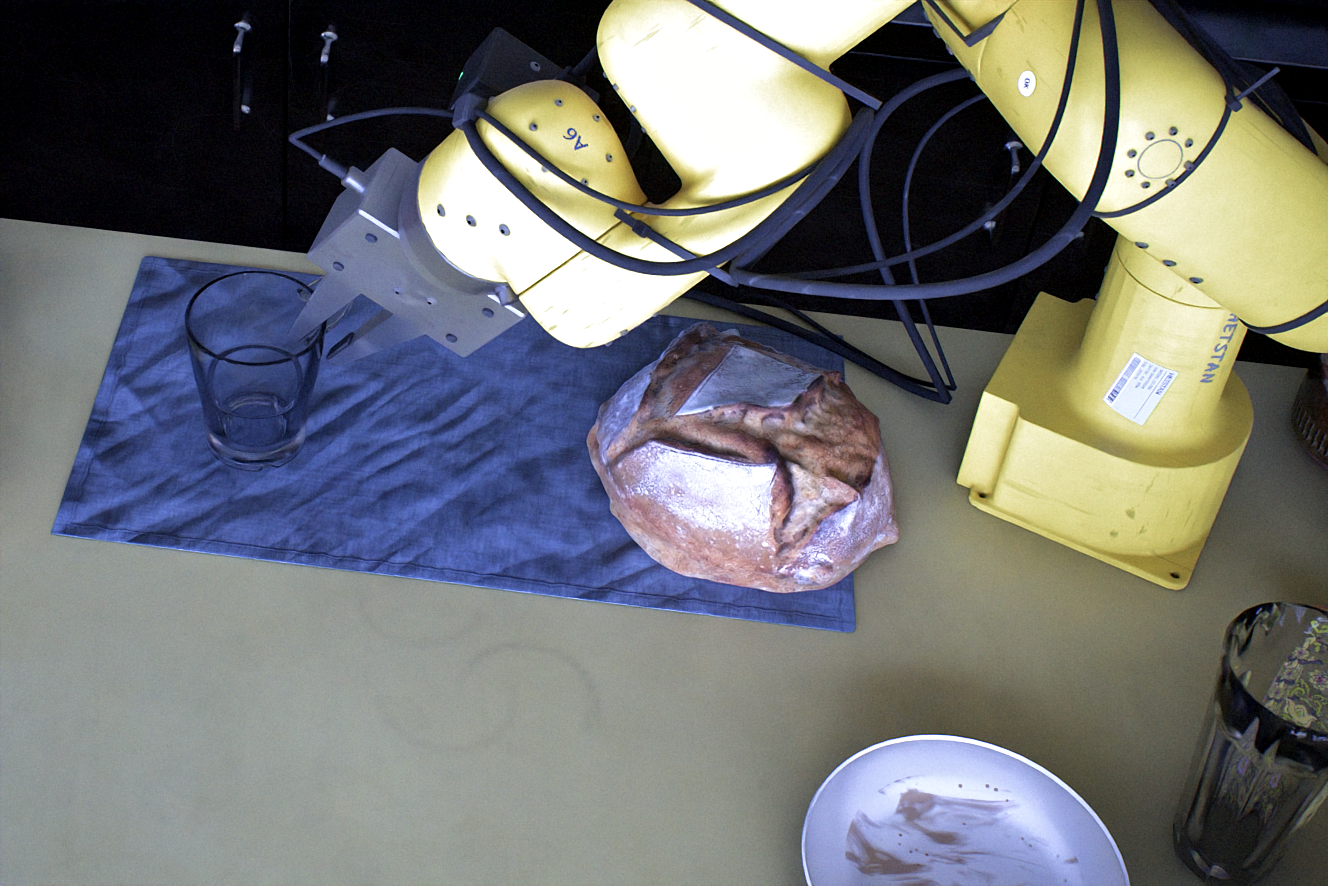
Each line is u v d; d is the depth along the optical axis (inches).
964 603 48.28
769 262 97.33
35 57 95.15
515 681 46.02
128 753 44.14
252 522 49.01
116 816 42.99
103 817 42.96
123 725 44.66
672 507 47.69
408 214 41.36
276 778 43.86
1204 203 37.50
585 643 46.89
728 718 45.55
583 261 38.68
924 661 46.97
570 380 53.03
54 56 95.00
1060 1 37.66
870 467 48.31
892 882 42.31
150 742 44.37
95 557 48.05
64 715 44.78
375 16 91.67
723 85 37.74
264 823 43.04
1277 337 41.39
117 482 49.73
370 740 44.68
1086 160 36.90
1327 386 51.08
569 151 38.57
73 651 46.04
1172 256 38.74
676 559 48.23
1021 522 50.01
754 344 51.13
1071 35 37.12
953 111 48.91
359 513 49.37
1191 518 48.93
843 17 37.68
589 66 43.14
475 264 40.52
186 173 98.32
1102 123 36.45
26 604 46.94
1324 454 51.59
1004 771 44.04
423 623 47.09
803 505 47.28
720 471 47.36
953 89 90.31
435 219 40.44
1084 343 48.83
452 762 44.37
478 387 52.68
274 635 46.63
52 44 94.59
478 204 39.15
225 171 97.98
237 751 44.31
